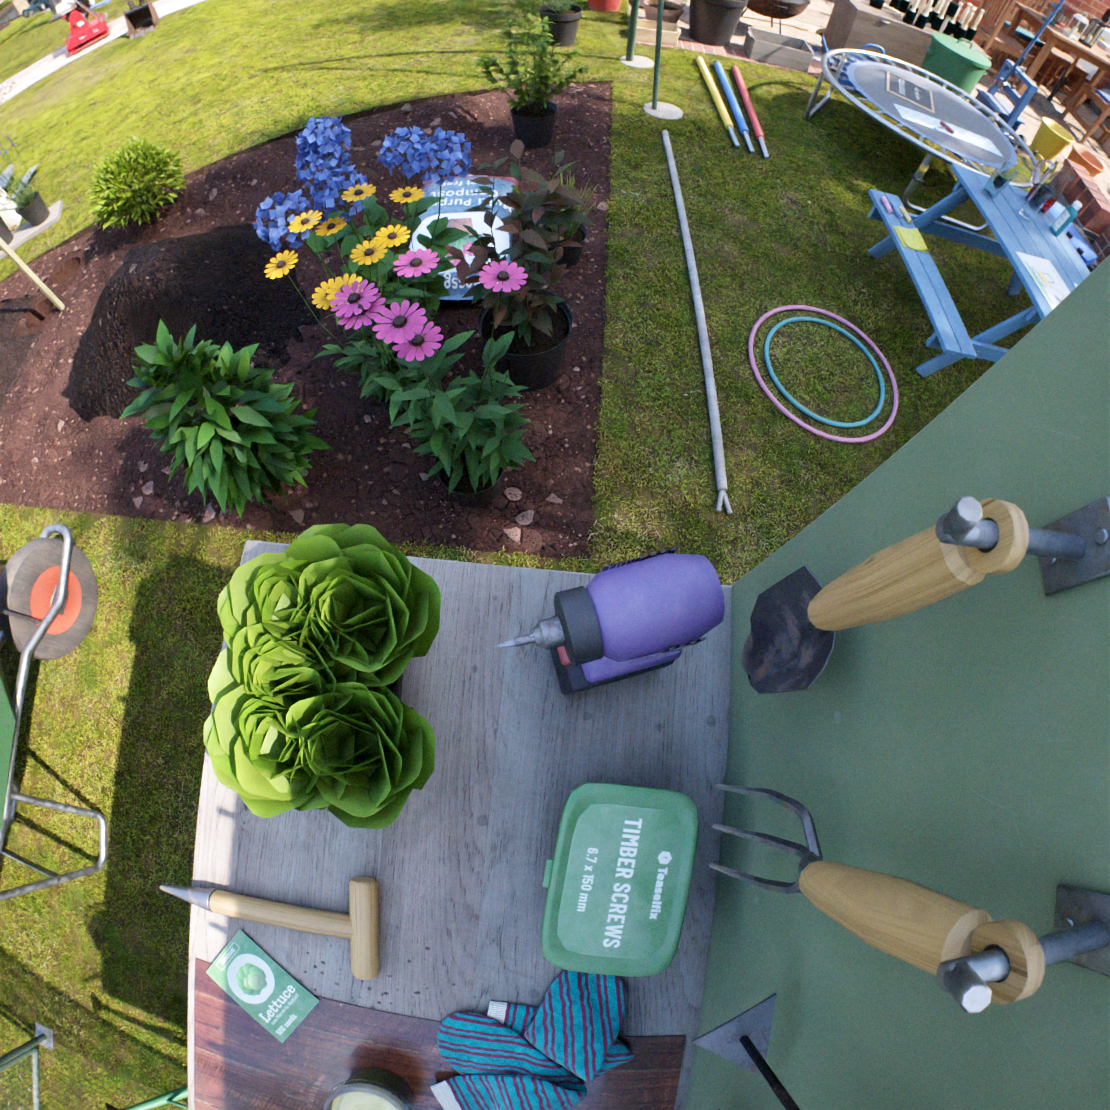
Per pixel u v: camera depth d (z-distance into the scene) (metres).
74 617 1.294
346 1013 0.421
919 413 1.673
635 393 1.661
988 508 0.146
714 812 0.503
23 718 1.264
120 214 1.680
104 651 1.354
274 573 0.451
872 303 1.848
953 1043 0.140
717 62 2.525
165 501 1.540
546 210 1.094
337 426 1.615
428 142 1.041
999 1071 0.113
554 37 2.536
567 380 1.680
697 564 0.366
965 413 0.216
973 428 0.210
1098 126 2.906
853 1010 0.214
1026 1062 0.105
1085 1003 0.095
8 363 1.775
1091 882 0.111
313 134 1.049
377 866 0.481
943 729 0.213
